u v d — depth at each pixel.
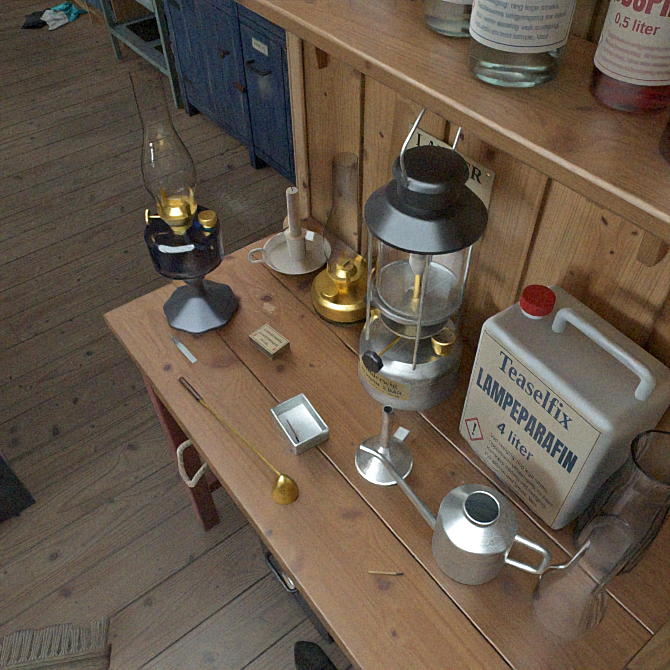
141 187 2.635
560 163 0.473
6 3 4.032
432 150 0.721
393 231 0.718
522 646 0.708
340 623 0.728
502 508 0.713
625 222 0.676
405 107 0.875
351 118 0.990
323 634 1.404
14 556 1.571
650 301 0.698
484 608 0.736
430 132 0.858
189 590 1.508
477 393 0.801
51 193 2.617
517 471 0.799
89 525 1.624
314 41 0.650
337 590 0.753
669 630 0.945
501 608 0.736
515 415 0.749
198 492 1.470
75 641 1.428
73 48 3.562
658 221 0.430
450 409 0.927
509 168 0.773
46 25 3.786
